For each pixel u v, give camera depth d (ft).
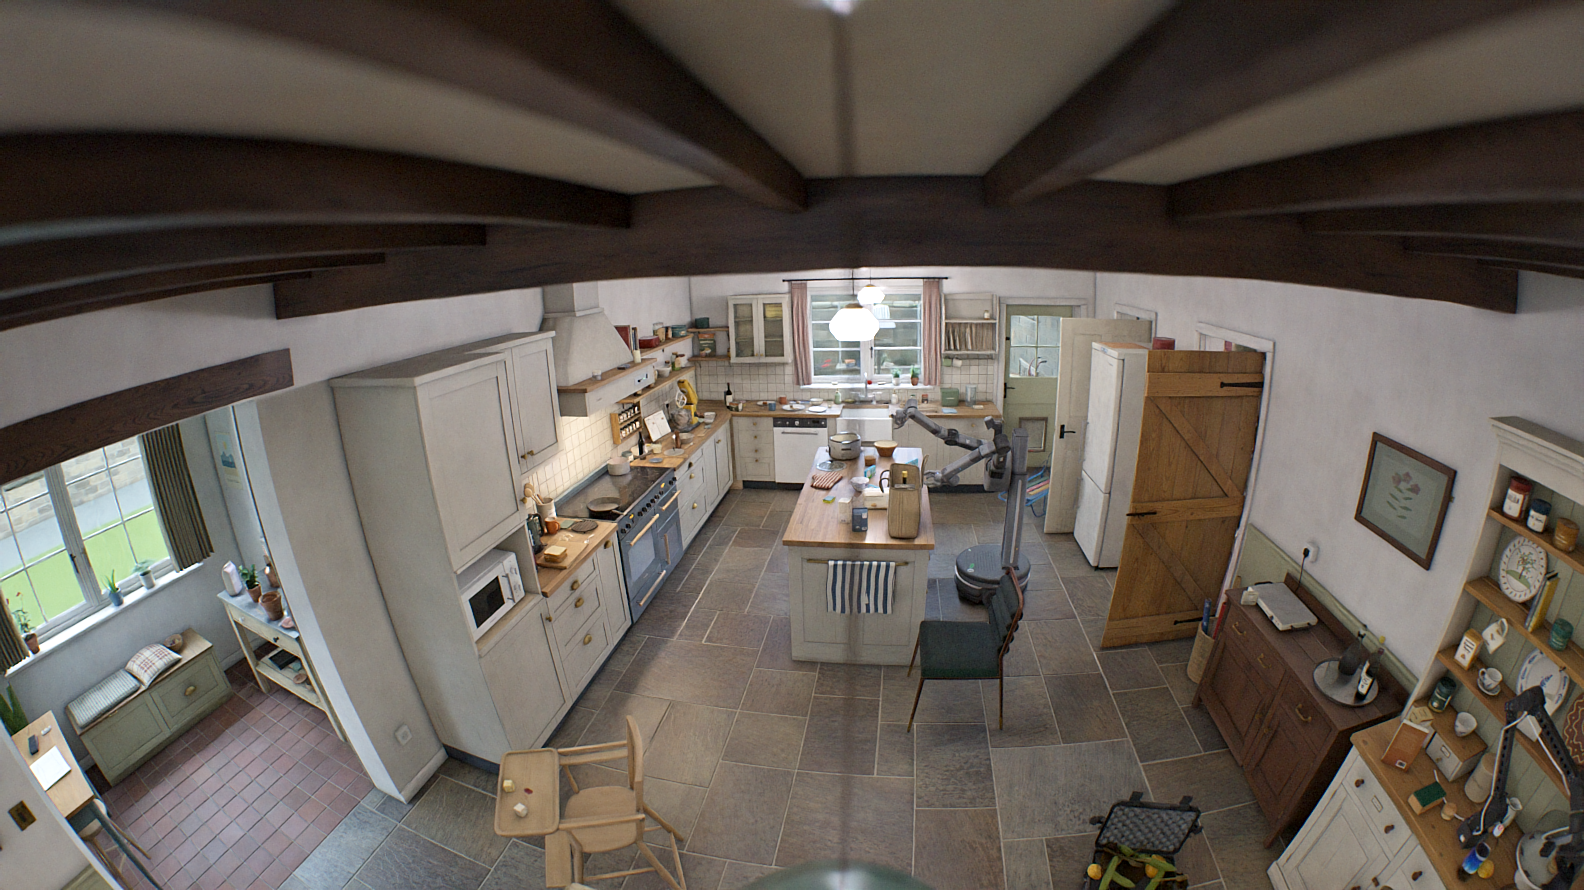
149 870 3.098
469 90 0.934
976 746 8.736
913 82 1.876
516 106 1.094
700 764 8.760
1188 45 0.951
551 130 2.241
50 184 0.597
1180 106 1.085
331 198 1.751
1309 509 7.328
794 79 1.852
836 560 11.023
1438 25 0.325
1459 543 3.666
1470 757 2.227
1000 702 8.946
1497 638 2.306
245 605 7.898
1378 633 4.989
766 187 2.868
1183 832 5.112
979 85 1.864
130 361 3.557
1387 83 0.939
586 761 6.069
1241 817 5.598
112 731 4.575
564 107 1.156
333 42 0.572
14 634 3.195
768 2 1.218
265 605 7.488
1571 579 1.603
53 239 1.113
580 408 11.529
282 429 5.870
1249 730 6.373
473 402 7.588
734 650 12.121
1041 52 1.468
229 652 9.119
